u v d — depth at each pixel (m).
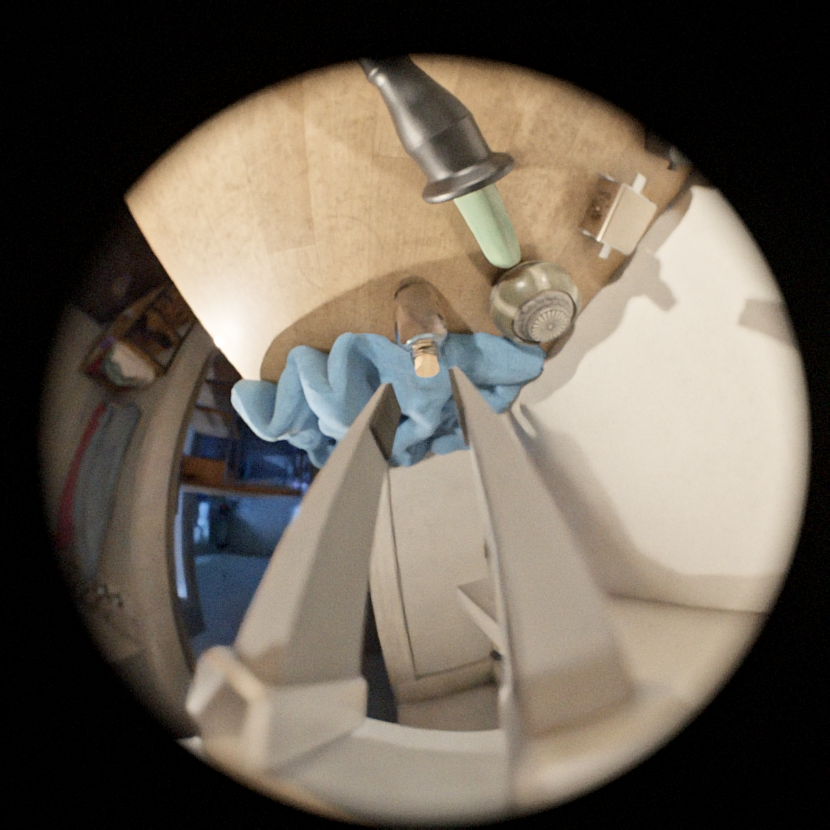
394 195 0.072
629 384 0.136
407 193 0.072
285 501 4.907
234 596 1.615
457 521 0.499
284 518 4.735
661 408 0.104
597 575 0.163
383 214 0.085
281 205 0.057
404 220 0.092
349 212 0.078
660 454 0.108
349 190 0.063
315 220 0.077
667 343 0.085
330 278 0.128
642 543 0.115
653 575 0.093
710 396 0.056
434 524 0.488
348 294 0.148
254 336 0.157
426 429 0.274
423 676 0.317
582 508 0.206
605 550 0.160
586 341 0.180
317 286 0.131
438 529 0.485
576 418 0.217
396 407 0.080
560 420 0.246
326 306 0.154
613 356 0.149
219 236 0.054
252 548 4.170
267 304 0.129
